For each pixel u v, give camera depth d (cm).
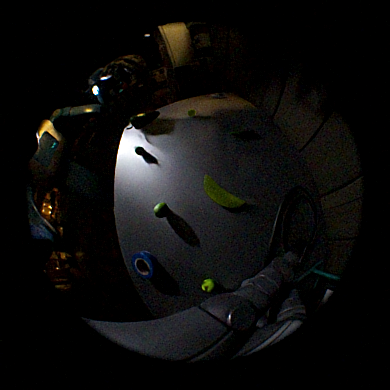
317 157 10.6
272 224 14.6
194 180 19.5
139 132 28.6
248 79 16.5
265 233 14.4
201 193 18.5
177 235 17.1
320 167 10.5
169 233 17.4
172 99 93.5
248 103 25.6
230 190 17.8
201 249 15.7
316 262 7.2
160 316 10.7
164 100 132.2
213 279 13.6
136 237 18.1
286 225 13.7
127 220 19.6
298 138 14.9
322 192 11.2
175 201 18.9
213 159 20.1
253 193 16.9
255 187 17.1
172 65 27.2
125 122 214.6
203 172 19.6
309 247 9.8
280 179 16.4
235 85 24.7
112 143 189.3
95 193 63.0
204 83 44.9
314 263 7.5
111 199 84.2
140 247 17.3
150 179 21.3
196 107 27.6
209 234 16.3
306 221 12.4
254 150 19.3
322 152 8.3
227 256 14.6
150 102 228.7
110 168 156.4
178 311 11.4
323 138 6.2
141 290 14.0
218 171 19.2
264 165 17.9
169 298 13.0
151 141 25.3
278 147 18.5
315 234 10.0
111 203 84.6
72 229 149.2
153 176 21.4
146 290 14.0
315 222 11.3
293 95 7.3
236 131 20.4
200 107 27.2
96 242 116.1
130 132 30.4
